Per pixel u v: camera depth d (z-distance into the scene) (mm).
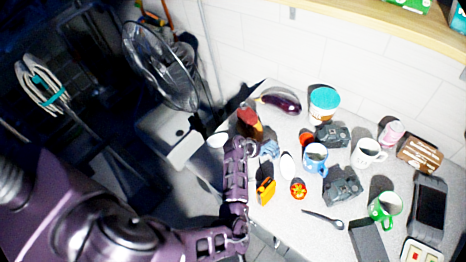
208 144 924
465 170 718
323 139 814
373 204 662
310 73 960
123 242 255
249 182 826
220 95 1584
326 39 796
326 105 831
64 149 2249
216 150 928
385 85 761
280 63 1035
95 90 2223
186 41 1431
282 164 824
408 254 598
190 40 1393
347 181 708
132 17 1687
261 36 994
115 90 2173
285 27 877
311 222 715
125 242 256
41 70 741
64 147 2266
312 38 832
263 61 1100
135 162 1371
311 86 1008
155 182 1625
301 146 887
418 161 733
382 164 794
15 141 2445
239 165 646
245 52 1139
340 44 773
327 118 876
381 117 866
